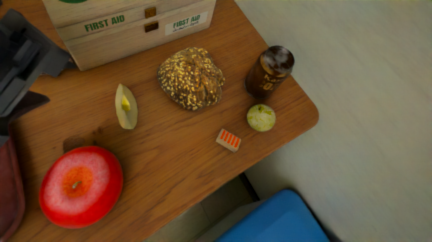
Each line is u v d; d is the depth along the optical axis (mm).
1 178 352
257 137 428
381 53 369
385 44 360
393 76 369
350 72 421
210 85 425
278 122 446
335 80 452
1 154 363
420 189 410
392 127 402
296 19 471
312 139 571
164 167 387
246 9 587
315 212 688
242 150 415
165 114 423
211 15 483
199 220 992
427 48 324
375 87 397
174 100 427
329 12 410
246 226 618
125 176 375
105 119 407
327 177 583
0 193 345
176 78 414
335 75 448
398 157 416
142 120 414
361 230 563
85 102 414
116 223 350
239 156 410
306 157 619
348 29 395
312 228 636
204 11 461
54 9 340
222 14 537
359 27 380
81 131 394
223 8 545
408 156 402
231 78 472
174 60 432
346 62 420
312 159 602
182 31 479
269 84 397
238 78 474
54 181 292
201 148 407
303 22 460
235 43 509
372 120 425
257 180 941
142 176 378
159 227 355
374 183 478
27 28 217
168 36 470
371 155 456
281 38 524
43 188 292
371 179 479
